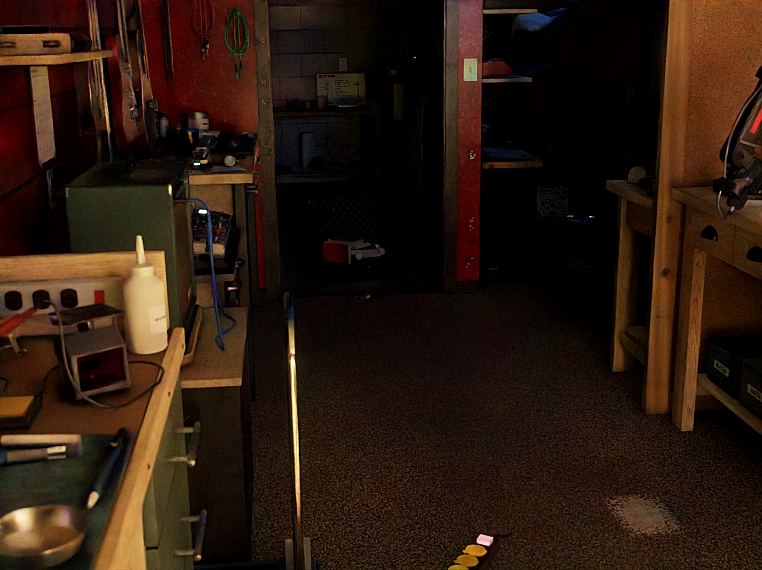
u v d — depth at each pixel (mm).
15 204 2478
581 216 7394
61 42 2162
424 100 5407
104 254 1638
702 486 3033
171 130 4709
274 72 8524
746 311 3545
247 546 2431
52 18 2983
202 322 2762
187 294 2644
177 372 1568
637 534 2752
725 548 2671
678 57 3275
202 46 4806
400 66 6772
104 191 2251
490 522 2831
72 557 949
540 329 4642
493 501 2957
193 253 2762
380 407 3709
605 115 7934
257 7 4794
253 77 4892
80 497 1072
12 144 2473
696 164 3384
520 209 7741
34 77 2724
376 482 3093
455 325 4725
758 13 3273
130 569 1341
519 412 3640
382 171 8825
